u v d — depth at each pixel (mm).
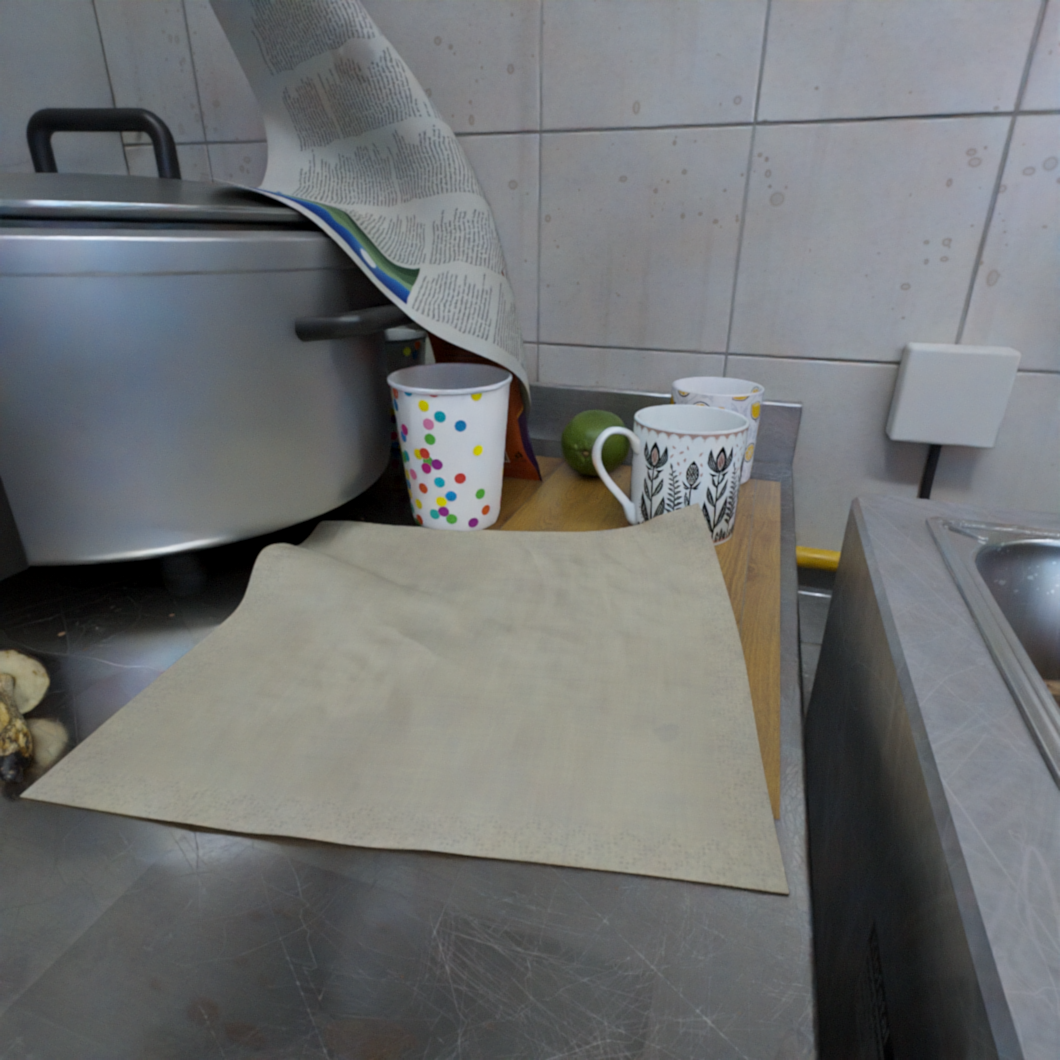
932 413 617
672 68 610
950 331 619
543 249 704
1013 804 195
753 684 347
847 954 276
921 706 236
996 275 592
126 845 255
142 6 743
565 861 248
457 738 306
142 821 265
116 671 354
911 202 592
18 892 237
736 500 501
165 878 242
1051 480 638
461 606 414
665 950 219
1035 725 223
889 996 215
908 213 596
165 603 419
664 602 421
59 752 300
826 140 595
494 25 642
